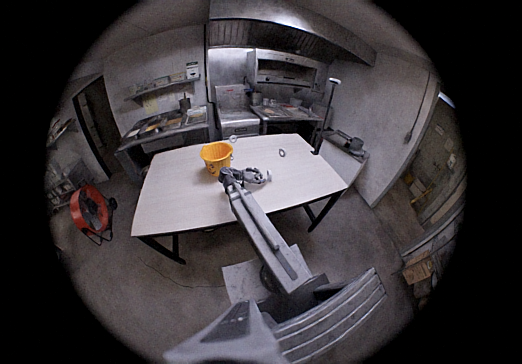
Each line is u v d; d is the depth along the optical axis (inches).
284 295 15.68
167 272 39.68
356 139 56.02
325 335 4.85
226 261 46.74
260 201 30.37
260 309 14.11
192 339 2.23
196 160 39.93
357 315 5.44
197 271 42.44
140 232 21.99
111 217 49.18
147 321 21.60
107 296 20.48
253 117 53.05
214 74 58.73
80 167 45.74
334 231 56.29
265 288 16.81
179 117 55.32
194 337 2.45
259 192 32.19
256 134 57.33
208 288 38.27
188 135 79.05
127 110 51.10
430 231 24.26
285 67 64.16
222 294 37.27
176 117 54.76
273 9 19.84
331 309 6.50
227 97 62.80
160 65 43.92
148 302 28.07
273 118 58.04
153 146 48.77
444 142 36.24
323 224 59.25
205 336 2.54
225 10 18.07
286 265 14.42
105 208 47.02
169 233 23.79
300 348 4.34
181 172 35.92
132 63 34.84
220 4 15.99
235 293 16.07
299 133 95.47
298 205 30.71
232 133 53.79
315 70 56.62
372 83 44.73
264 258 15.29
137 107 53.34
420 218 50.67
